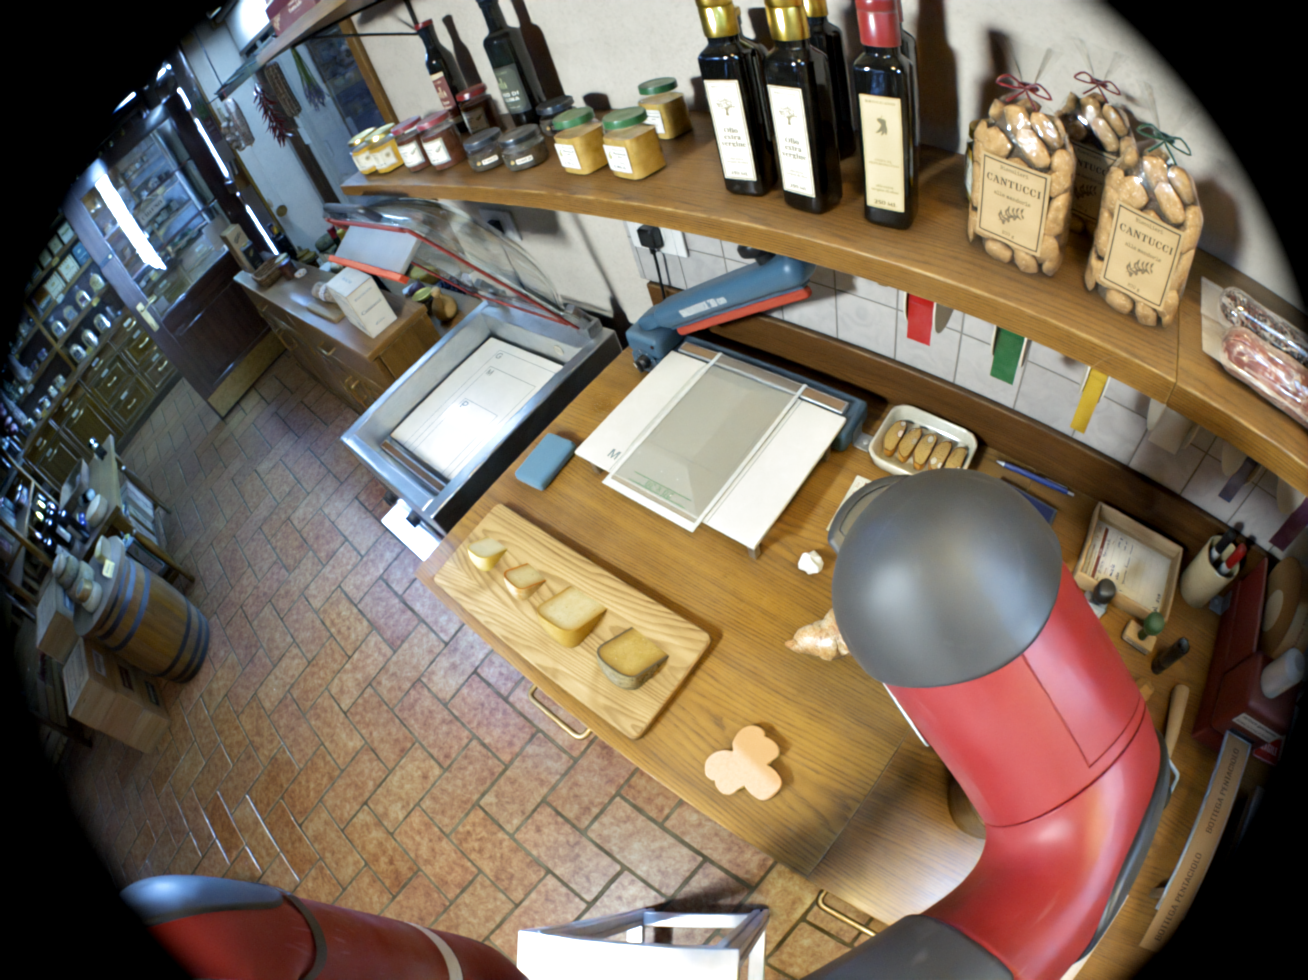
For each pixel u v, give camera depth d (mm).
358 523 2334
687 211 543
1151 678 584
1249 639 460
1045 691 167
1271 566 517
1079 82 361
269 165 2242
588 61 740
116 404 3423
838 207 499
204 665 2110
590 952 697
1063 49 343
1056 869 145
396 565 2159
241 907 182
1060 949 121
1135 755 151
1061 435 726
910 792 614
